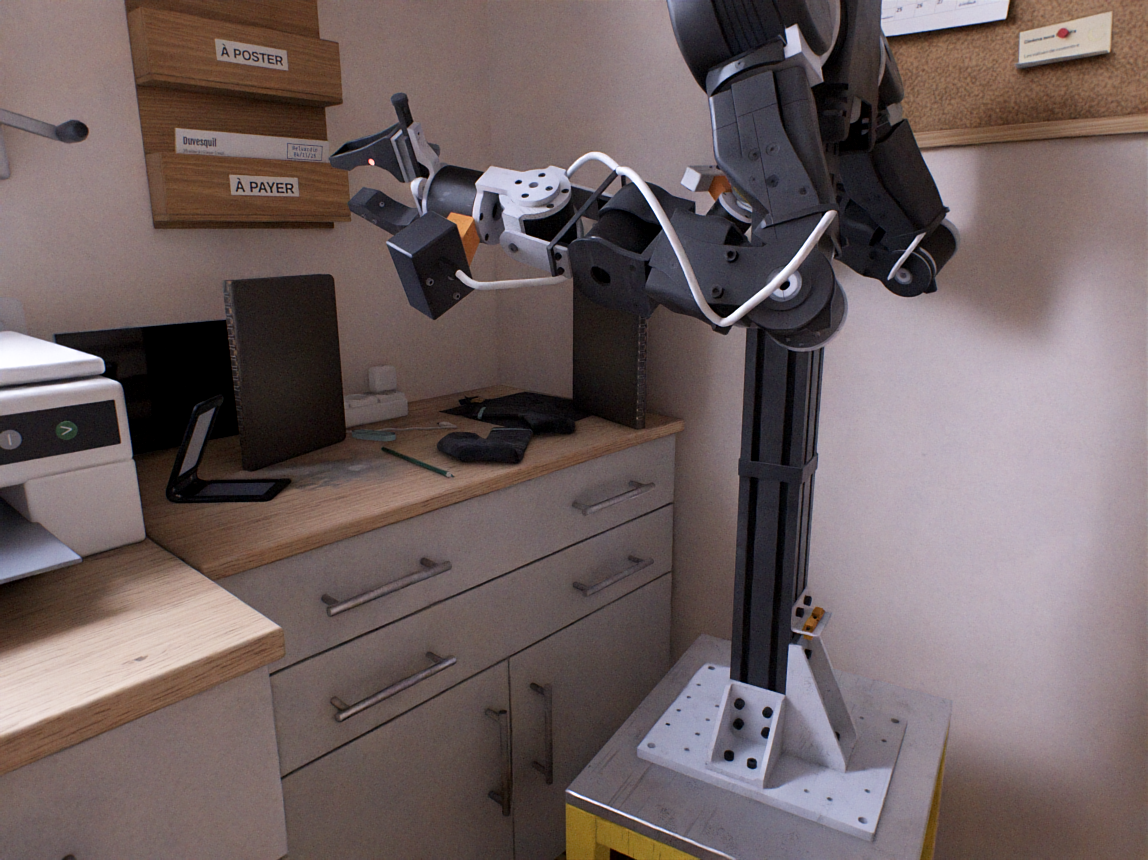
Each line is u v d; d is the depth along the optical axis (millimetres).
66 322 1004
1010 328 931
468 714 1020
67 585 631
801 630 787
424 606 936
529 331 1486
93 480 679
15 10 916
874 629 1119
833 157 706
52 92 955
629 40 1218
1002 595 992
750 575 808
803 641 822
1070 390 901
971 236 941
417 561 917
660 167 1222
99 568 663
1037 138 866
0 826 476
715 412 1235
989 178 917
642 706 921
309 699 838
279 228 1184
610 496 1169
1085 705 950
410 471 993
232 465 1022
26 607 594
